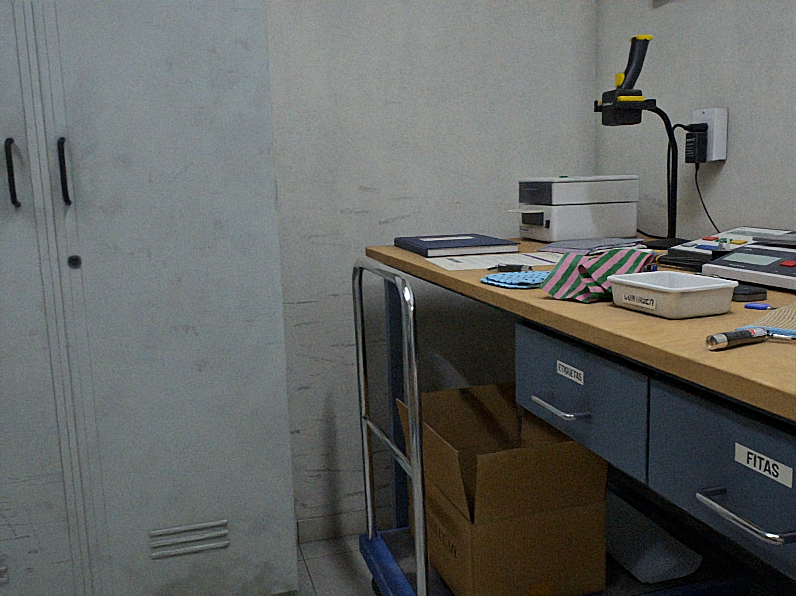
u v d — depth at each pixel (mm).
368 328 2119
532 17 2130
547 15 2143
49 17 1407
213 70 1505
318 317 2073
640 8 1983
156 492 1591
